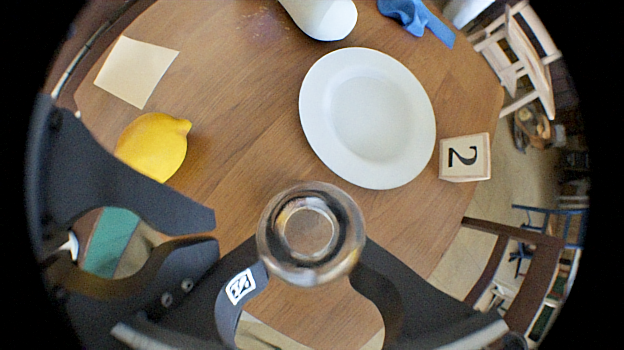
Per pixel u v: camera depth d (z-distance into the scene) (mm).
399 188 232
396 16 236
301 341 208
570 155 1230
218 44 209
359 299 220
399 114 231
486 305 1150
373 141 224
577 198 1009
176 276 55
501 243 381
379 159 220
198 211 69
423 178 238
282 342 908
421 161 217
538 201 1348
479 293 350
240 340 875
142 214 51
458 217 246
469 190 251
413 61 247
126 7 304
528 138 1071
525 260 1280
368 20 240
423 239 235
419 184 237
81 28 196
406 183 234
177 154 162
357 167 207
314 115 203
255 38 216
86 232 404
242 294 76
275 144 214
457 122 253
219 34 209
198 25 205
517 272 1205
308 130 200
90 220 411
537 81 308
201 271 64
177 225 60
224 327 56
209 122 205
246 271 74
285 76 219
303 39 224
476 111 263
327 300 215
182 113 201
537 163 1366
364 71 221
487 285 347
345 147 211
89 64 299
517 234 338
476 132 260
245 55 213
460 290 1088
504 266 1191
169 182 196
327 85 208
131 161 129
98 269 550
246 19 215
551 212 756
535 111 1445
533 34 823
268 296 206
